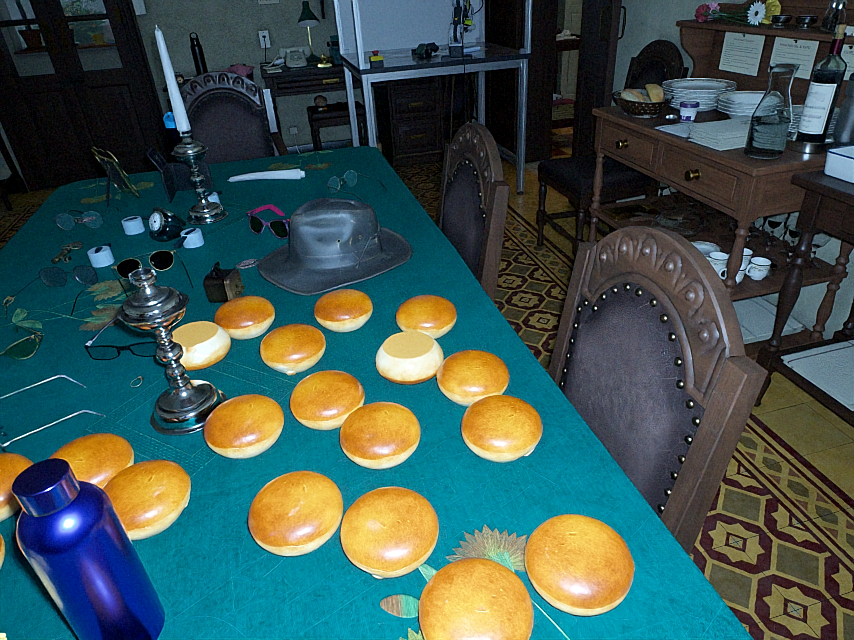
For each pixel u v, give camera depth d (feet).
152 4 13.646
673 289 2.493
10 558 2.227
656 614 1.901
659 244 2.564
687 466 2.444
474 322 3.518
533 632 1.872
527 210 11.798
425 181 13.760
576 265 3.235
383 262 4.223
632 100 6.992
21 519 1.576
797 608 4.409
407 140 14.683
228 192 5.948
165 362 2.702
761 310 7.080
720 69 7.439
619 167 8.924
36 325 3.780
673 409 2.500
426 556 2.032
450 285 3.939
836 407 5.341
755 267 6.103
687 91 7.033
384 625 1.919
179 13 13.871
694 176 5.925
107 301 4.017
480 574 1.866
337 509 2.185
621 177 8.571
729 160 5.448
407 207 5.271
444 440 2.655
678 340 2.488
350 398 2.717
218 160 8.381
